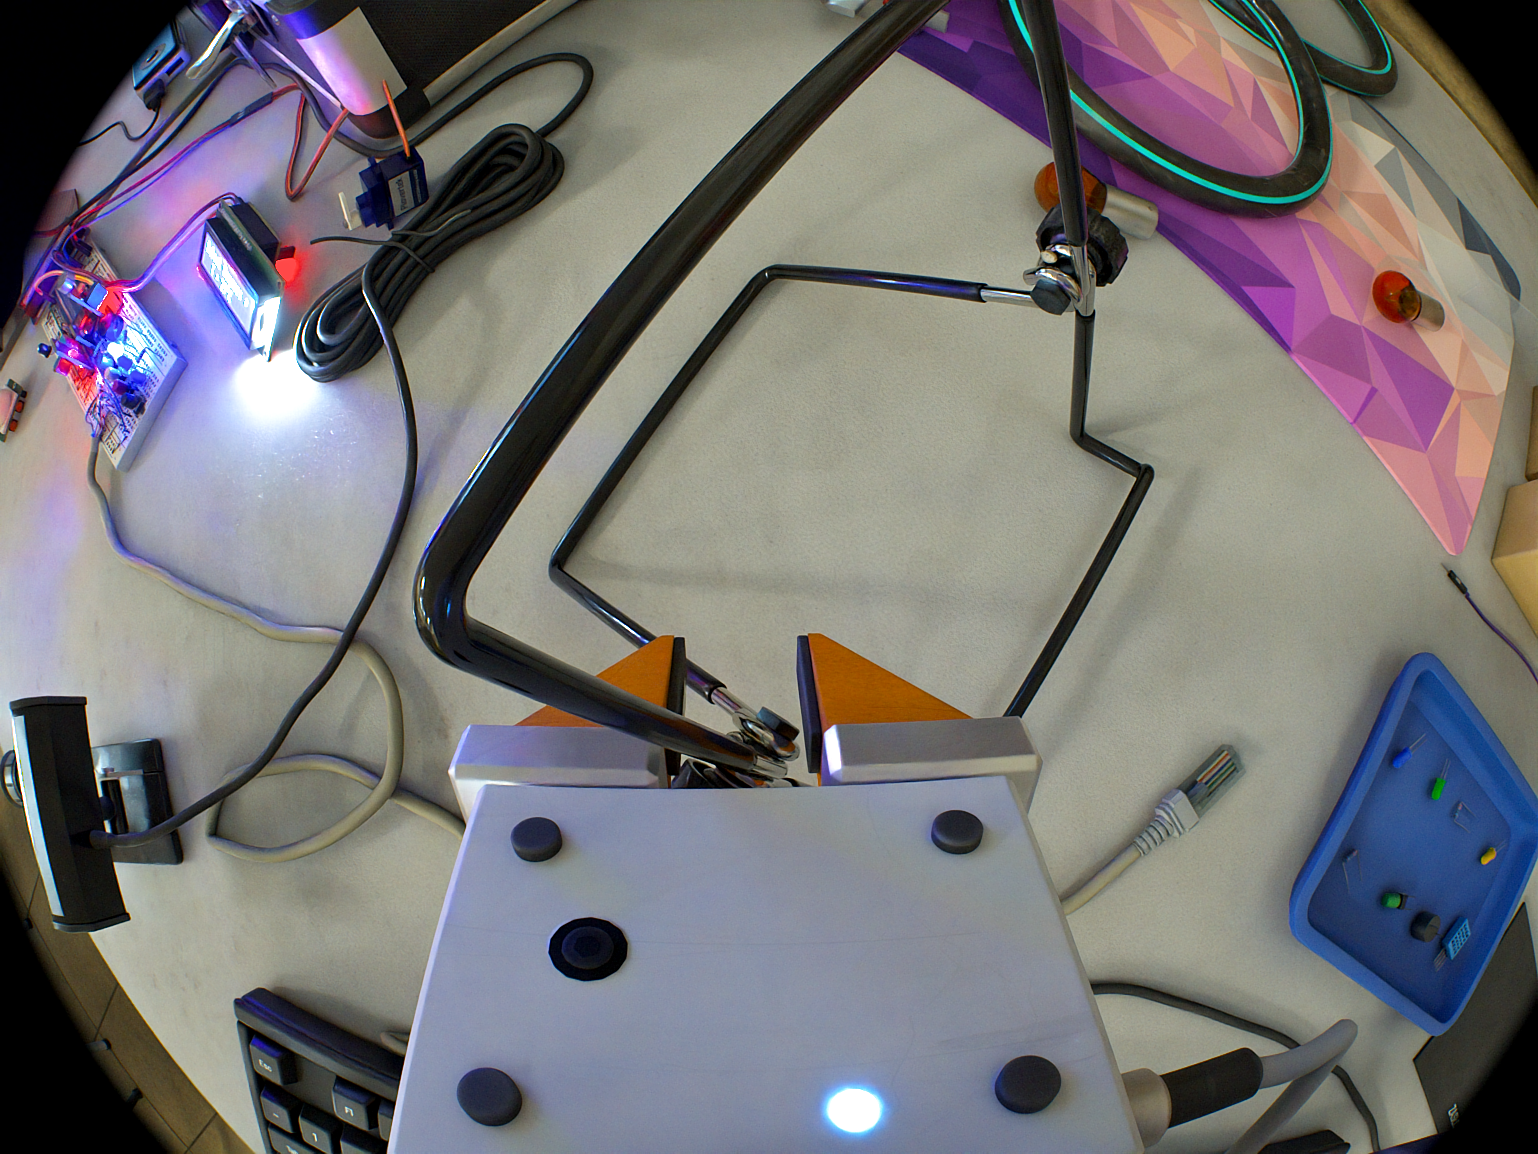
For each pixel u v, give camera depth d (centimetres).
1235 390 23.4
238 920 20.9
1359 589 22.8
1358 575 22.8
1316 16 26.4
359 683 21.9
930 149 24.1
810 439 22.9
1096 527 22.8
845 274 20.2
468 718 21.9
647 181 23.8
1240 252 23.8
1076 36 24.8
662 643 14.4
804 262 23.5
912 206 23.8
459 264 23.4
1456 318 24.0
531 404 6.0
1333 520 23.0
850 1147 5.3
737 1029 6.4
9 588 21.9
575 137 24.0
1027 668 22.3
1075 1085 5.7
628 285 6.1
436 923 21.2
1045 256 14.7
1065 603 22.5
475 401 22.9
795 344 23.2
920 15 6.6
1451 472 23.1
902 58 24.6
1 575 21.9
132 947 20.4
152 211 24.0
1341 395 23.3
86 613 21.9
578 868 8.1
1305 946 20.0
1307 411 23.4
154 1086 84.0
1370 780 20.3
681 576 22.4
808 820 9.0
